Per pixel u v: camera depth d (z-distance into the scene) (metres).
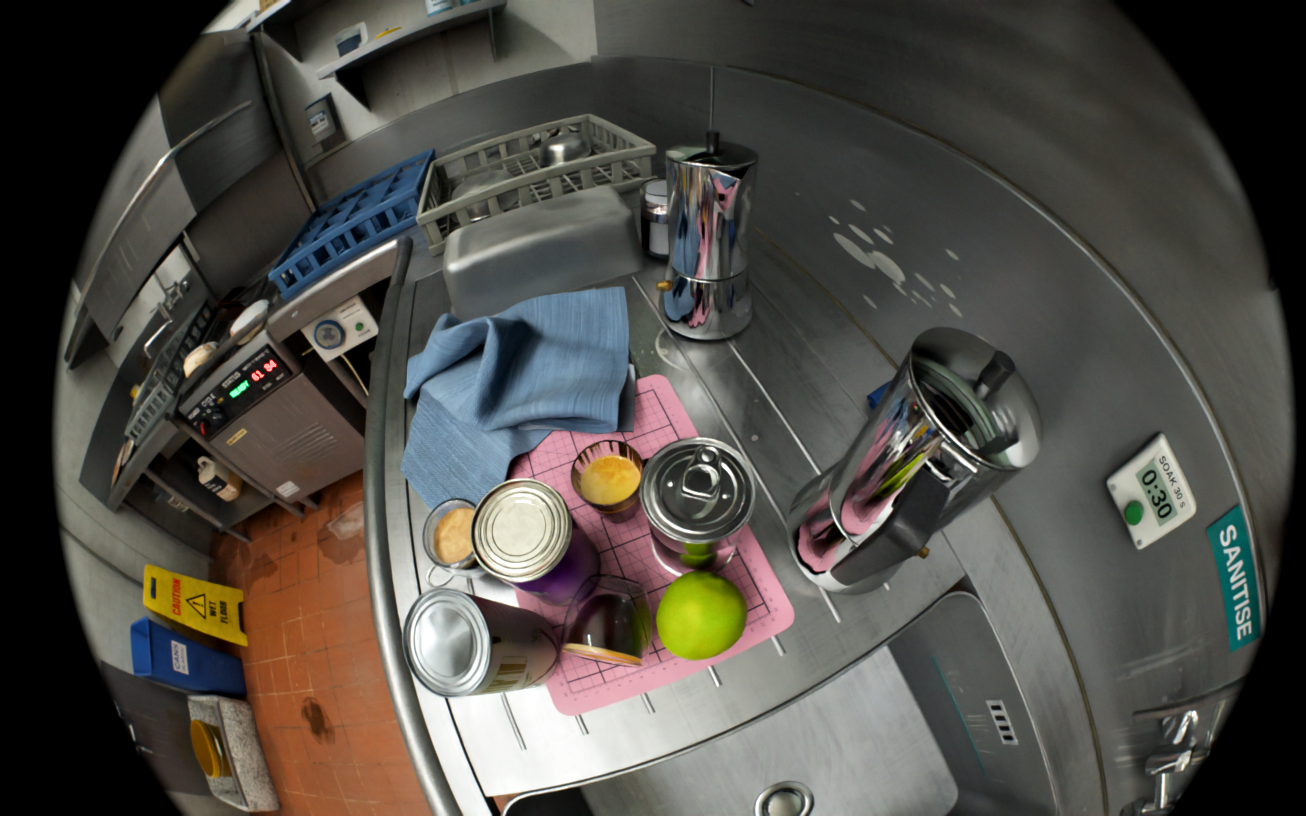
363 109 0.717
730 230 0.364
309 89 0.506
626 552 0.345
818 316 0.508
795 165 0.464
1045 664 0.244
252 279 0.820
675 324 0.472
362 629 1.016
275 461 0.927
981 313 0.305
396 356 0.492
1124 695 0.142
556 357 0.443
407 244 0.671
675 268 0.425
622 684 0.283
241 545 1.115
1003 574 0.310
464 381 0.429
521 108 1.018
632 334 0.495
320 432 0.973
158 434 0.457
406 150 0.931
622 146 0.812
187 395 0.569
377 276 0.718
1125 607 0.172
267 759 0.568
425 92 0.803
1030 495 0.302
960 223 0.281
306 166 0.737
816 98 0.355
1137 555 0.164
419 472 0.389
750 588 0.326
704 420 0.424
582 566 0.279
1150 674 0.114
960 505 0.174
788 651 0.298
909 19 0.187
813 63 0.347
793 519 0.334
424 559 0.341
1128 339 0.153
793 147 0.446
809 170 0.444
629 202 0.709
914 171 0.299
